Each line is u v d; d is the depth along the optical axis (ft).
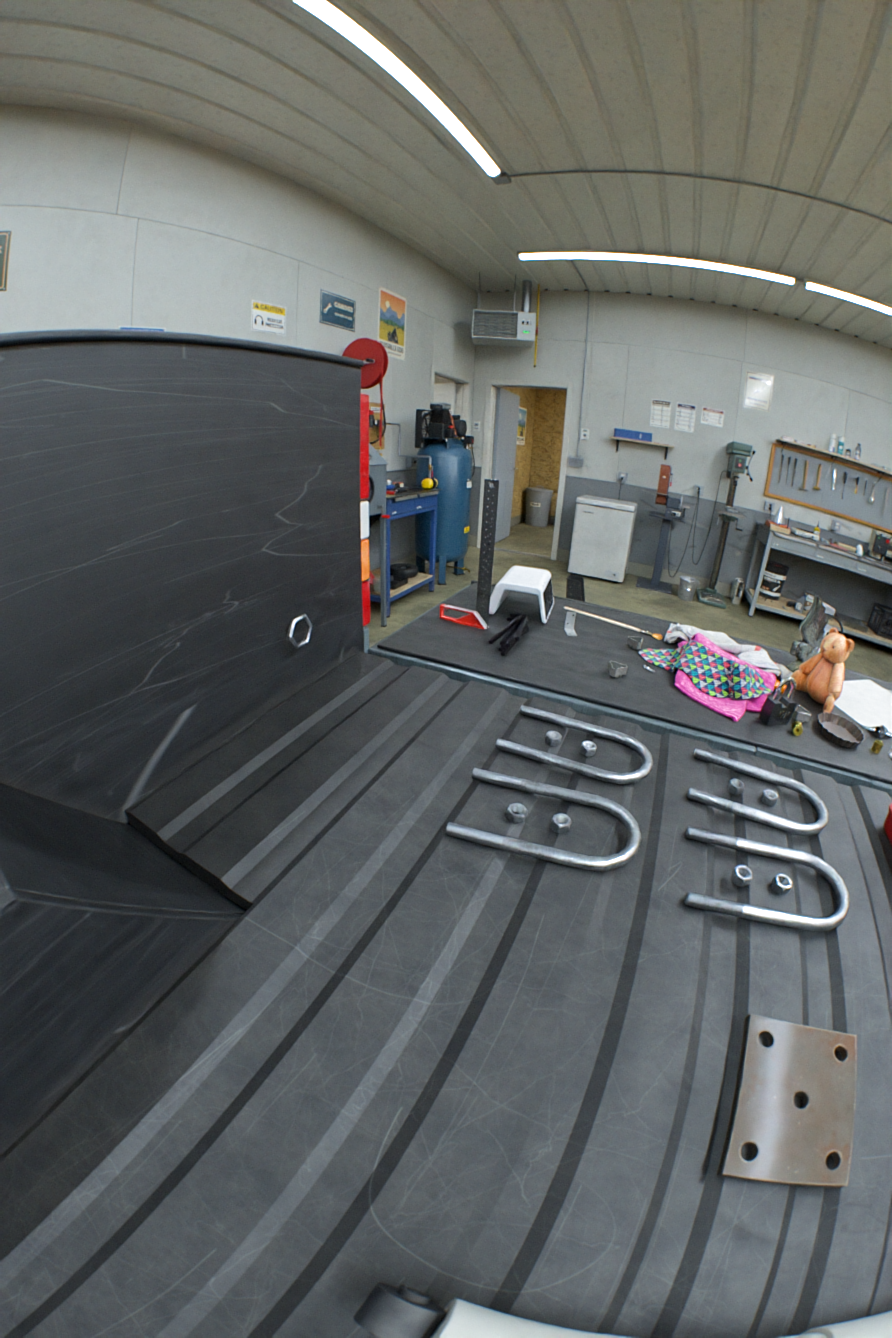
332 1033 0.949
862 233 4.000
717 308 10.999
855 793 1.734
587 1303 0.356
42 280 3.475
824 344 9.772
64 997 0.688
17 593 1.041
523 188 6.572
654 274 10.016
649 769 1.855
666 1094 0.783
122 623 1.423
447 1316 0.323
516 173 5.955
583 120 3.844
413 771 1.875
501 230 8.782
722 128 3.019
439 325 12.763
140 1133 0.629
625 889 1.391
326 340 8.962
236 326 6.818
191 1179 0.563
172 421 1.351
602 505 14.193
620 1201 0.567
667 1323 0.267
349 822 1.609
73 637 1.257
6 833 0.803
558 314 13.487
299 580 2.238
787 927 1.162
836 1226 0.326
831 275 6.297
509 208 7.521
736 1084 0.764
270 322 7.435
